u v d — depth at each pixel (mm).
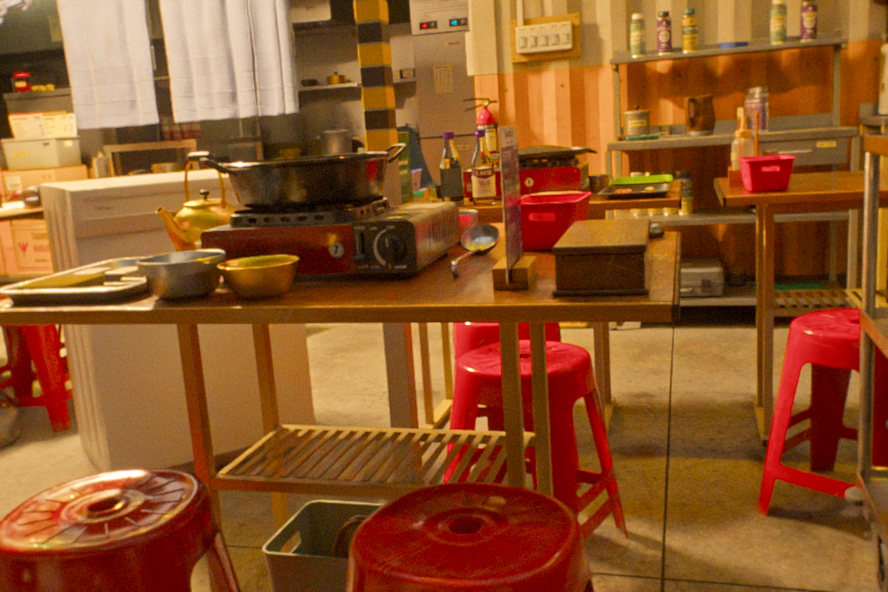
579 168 2481
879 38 3805
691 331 3820
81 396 2675
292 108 4700
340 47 7617
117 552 1118
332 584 1490
